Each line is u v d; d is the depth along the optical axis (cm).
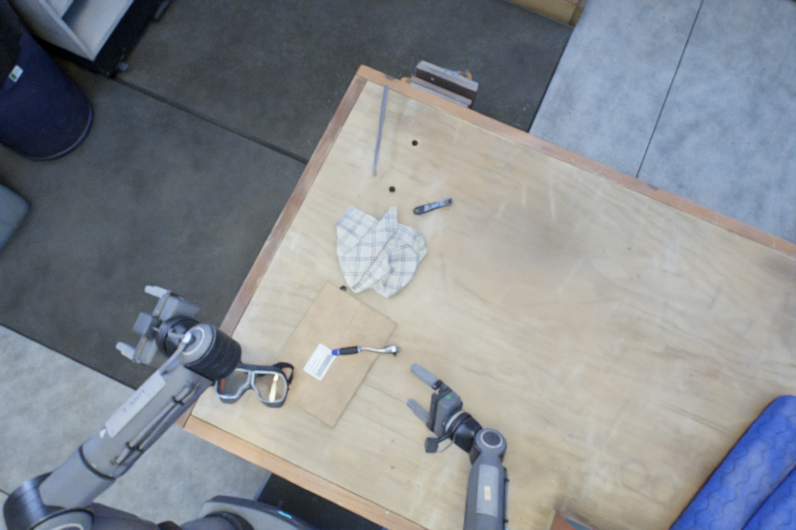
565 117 249.5
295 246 134.6
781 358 130.6
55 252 228.7
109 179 236.9
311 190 138.2
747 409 127.6
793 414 120.0
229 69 250.7
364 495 121.4
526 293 133.1
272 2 259.6
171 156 240.0
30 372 217.9
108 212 233.3
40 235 230.3
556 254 135.5
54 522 68.5
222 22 256.5
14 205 222.7
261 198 236.3
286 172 239.4
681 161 245.5
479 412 126.2
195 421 124.4
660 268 135.3
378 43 255.6
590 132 248.0
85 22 223.8
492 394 127.2
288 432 124.3
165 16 256.6
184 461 211.2
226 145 241.8
